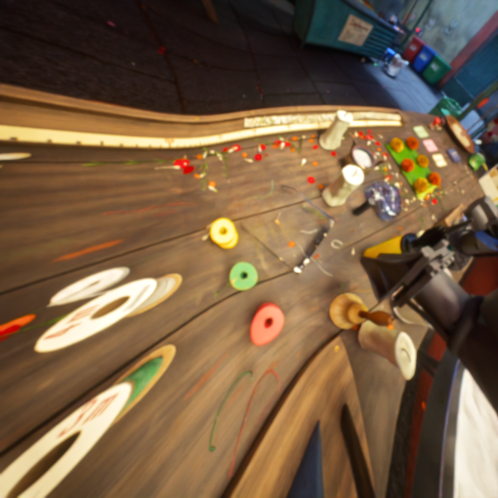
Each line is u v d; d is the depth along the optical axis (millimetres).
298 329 280
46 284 227
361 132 653
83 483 202
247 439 227
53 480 172
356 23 2274
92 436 177
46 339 185
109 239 247
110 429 208
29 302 222
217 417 223
